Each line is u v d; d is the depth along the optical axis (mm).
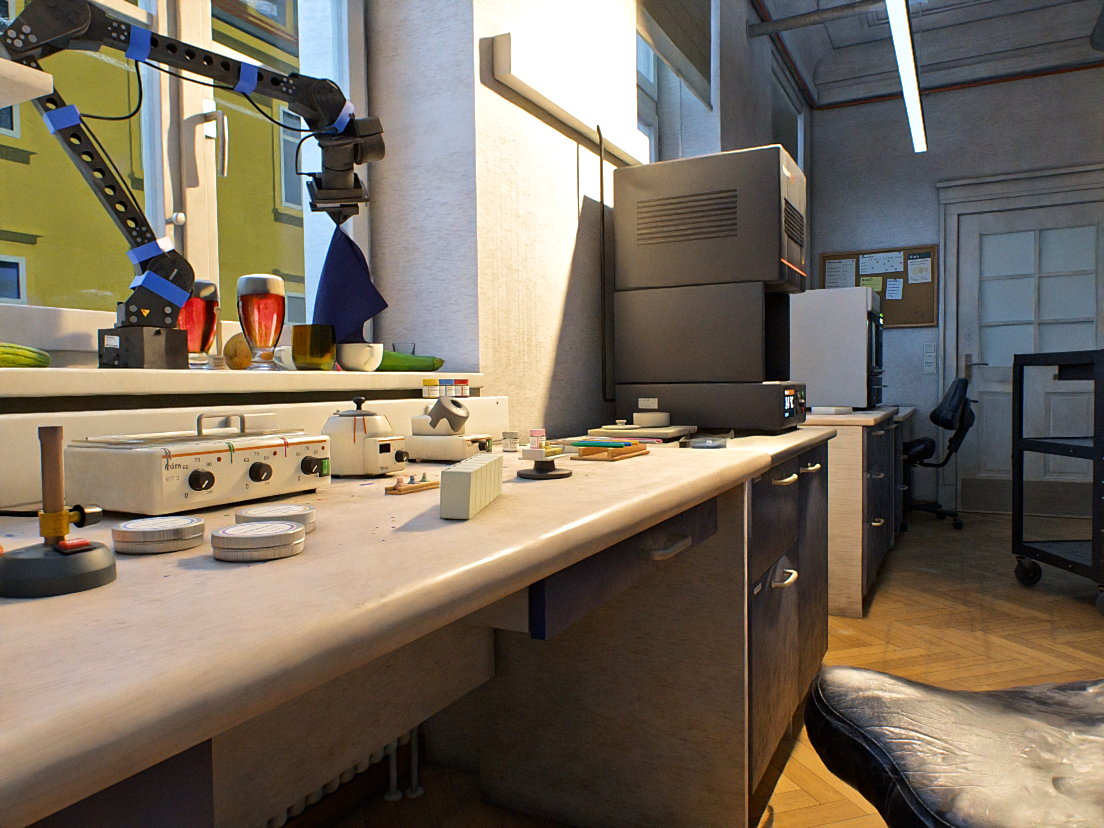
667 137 3863
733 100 3953
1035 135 5319
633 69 2747
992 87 5422
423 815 1748
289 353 1581
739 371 2226
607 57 2545
